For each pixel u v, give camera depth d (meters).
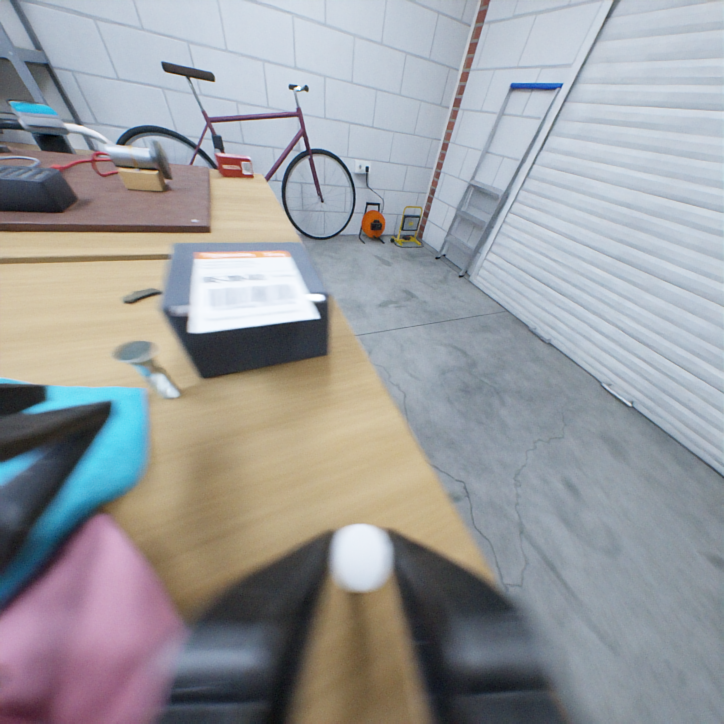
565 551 0.867
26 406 0.121
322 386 0.222
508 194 1.916
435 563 0.077
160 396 0.192
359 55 1.806
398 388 1.280
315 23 1.628
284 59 1.685
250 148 1.938
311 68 1.762
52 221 0.337
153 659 0.101
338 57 1.774
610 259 1.420
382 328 1.623
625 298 1.397
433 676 0.069
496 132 1.918
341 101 1.946
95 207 0.388
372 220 2.508
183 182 0.545
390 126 2.184
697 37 1.040
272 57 1.660
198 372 0.201
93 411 0.111
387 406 0.217
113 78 1.487
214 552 0.133
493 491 0.977
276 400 0.205
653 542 0.931
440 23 1.849
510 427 1.210
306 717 0.102
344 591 0.130
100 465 0.151
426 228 2.875
